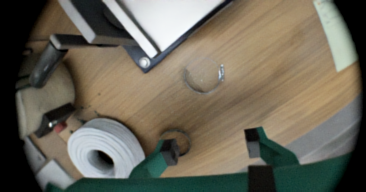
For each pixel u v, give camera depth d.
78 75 0.303
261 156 0.107
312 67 0.247
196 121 0.304
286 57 0.248
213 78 0.274
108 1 0.093
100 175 0.315
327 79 0.249
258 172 0.071
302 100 0.267
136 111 0.313
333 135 1.153
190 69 0.274
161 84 0.289
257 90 0.272
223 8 0.224
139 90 0.298
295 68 0.252
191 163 0.338
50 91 0.244
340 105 0.260
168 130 0.314
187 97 0.291
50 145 0.382
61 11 0.265
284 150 0.087
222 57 0.261
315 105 0.267
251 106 0.282
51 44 0.132
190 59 0.268
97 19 0.151
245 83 0.270
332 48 0.232
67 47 0.142
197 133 0.312
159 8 0.101
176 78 0.282
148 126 0.321
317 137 1.175
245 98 0.279
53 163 0.388
